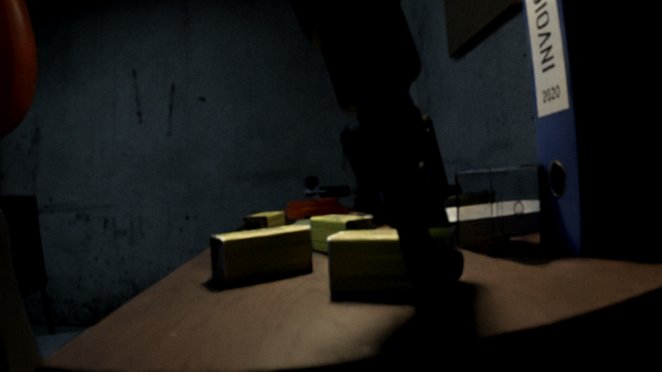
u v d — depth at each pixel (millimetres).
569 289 240
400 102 301
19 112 424
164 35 2801
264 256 370
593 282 244
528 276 290
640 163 332
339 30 281
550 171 373
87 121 2726
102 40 2747
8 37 379
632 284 220
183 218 2793
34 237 956
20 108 423
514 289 262
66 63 2711
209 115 2826
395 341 199
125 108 2761
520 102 1053
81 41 2728
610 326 196
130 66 2770
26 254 892
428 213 318
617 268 265
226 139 2835
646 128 334
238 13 2860
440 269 267
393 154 277
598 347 195
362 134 246
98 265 2716
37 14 2682
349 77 281
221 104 2836
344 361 182
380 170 247
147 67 2784
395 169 252
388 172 245
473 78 1350
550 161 373
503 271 317
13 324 398
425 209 321
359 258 293
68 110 2709
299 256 393
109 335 218
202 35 2830
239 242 357
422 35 1866
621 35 333
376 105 267
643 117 333
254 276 365
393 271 281
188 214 2797
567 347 193
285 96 2884
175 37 2809
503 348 189
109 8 2756
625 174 329
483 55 1260
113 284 2726
